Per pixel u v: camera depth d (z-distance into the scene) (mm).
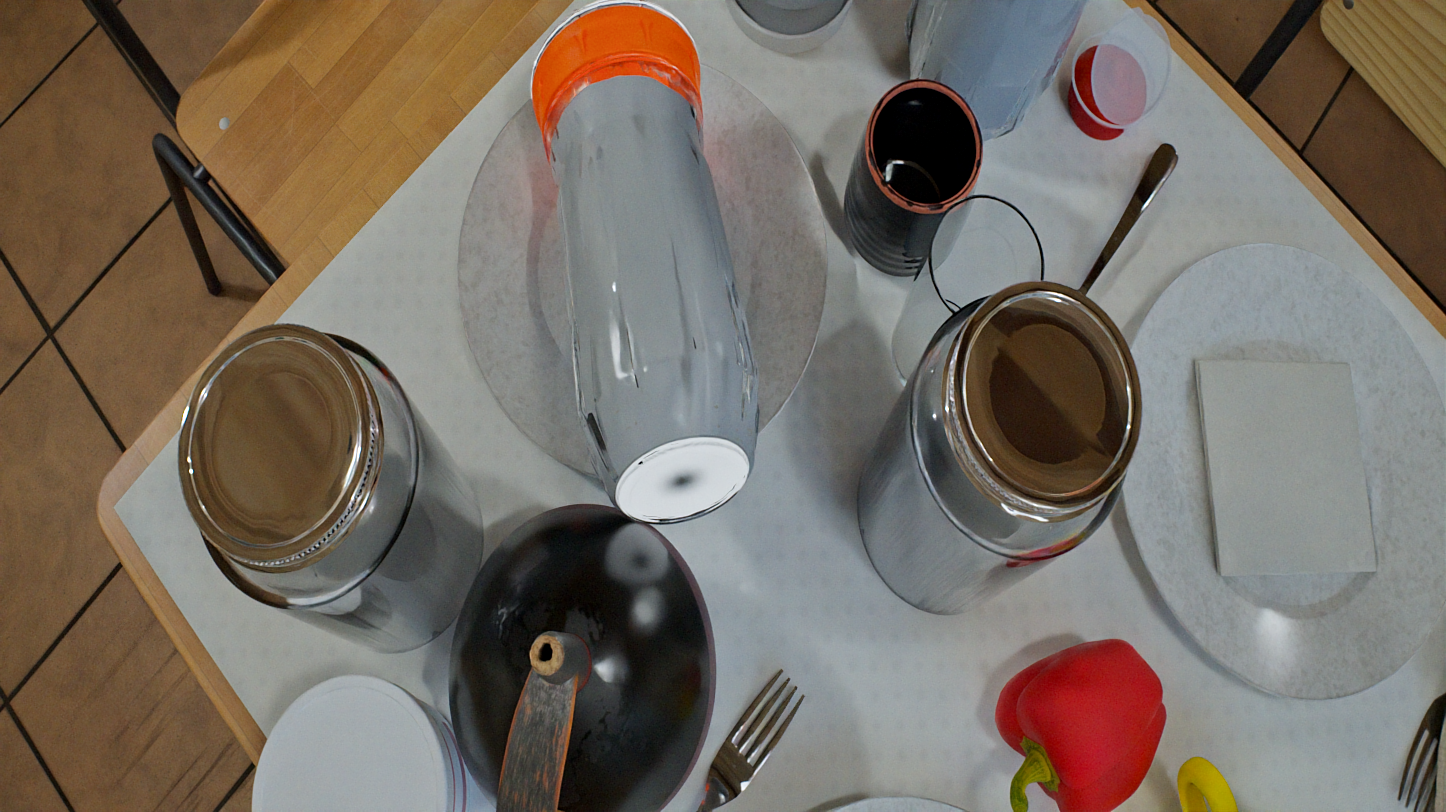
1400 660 622
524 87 725
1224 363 674
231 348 456
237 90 1038
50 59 1557
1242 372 673
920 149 695
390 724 542
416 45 1055
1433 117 823
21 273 1468
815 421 672
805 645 637
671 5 744
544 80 626
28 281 1465
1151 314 673
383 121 1034
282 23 1058
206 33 1570
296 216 1007
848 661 636
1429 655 644
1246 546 645
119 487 650
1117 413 461
